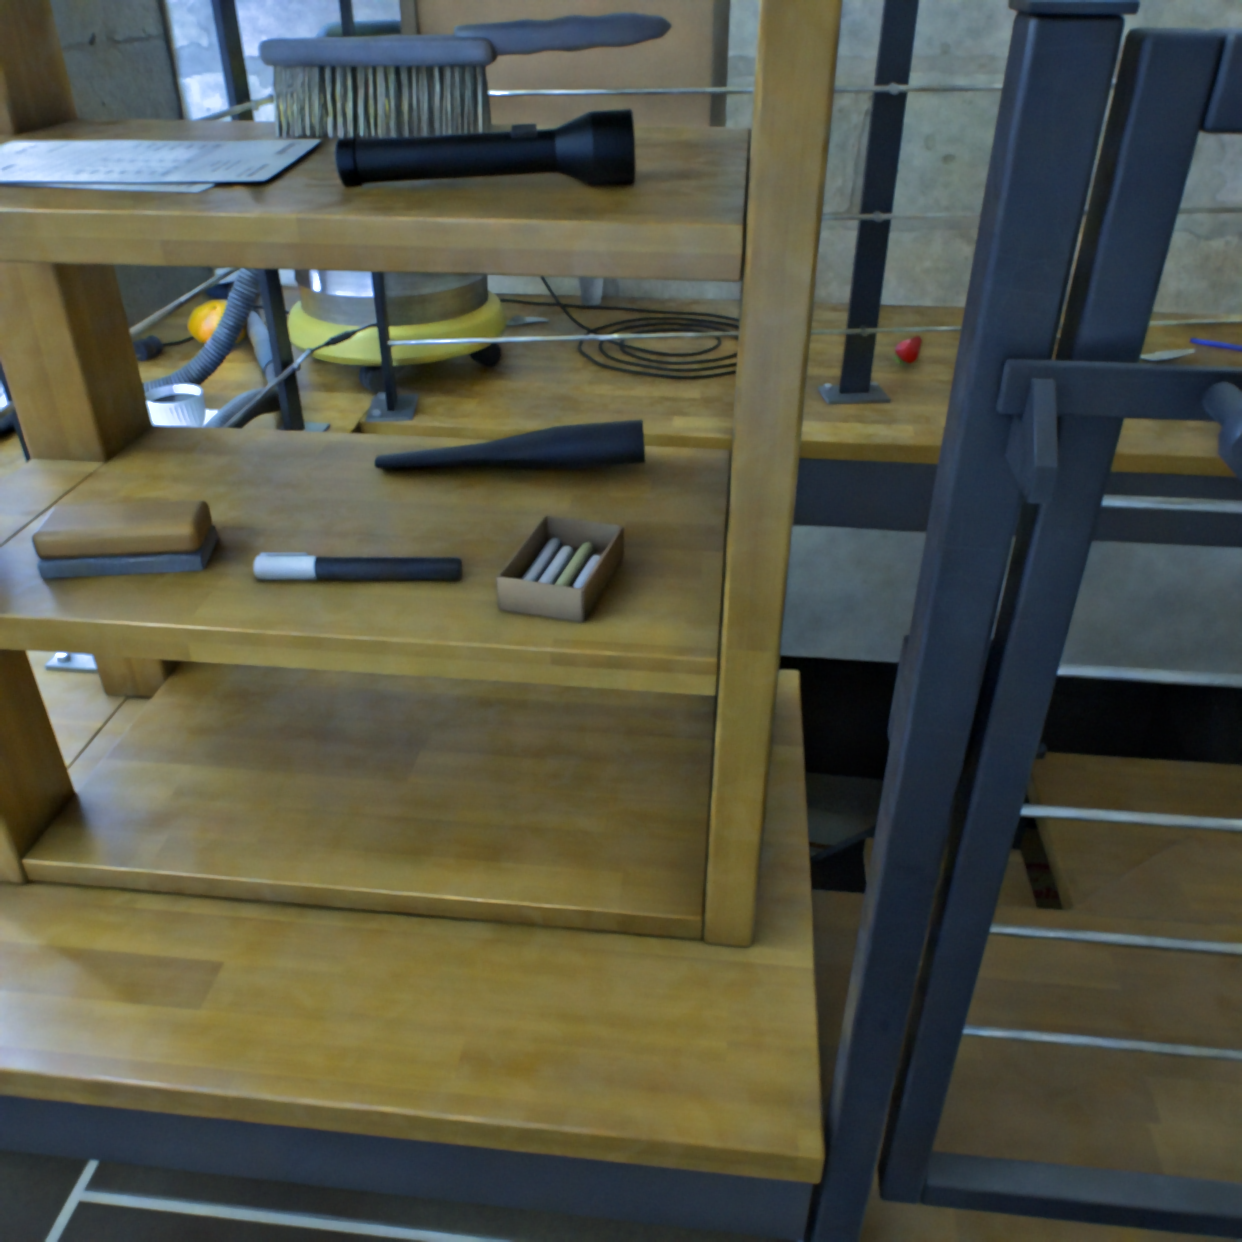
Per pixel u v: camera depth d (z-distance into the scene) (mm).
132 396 949
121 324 926
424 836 852
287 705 999
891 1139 671
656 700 1004
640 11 1449
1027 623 464
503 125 810
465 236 543
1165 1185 684
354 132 759
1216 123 358
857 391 1735
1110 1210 677
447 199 577
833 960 955
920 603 478
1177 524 1595
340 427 1638
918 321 2086
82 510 759
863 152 2052
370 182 605
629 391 1765
